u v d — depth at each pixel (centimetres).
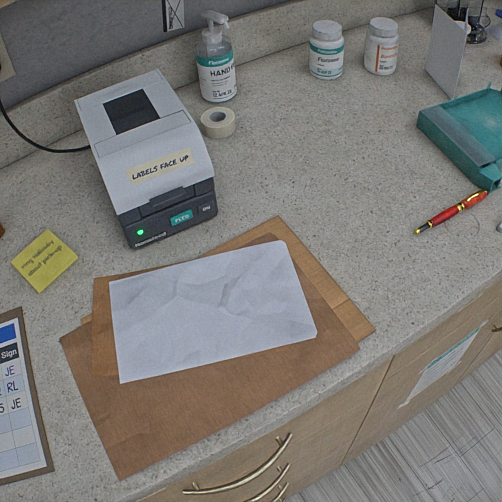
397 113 81.9
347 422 82.3
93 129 62.9
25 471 50.1
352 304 60.6
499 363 146.3
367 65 88.9
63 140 84.0
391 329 58.6
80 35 74.5
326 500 127.5
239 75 91.0
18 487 49.2
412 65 90.6
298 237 67.7
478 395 141.0
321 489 129.6
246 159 77.2
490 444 130.9
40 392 56.6
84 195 75.4
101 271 66.7
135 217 63.2
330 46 82.6
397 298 61.1
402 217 68.5
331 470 120.5
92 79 79.2
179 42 82.8
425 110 76.5
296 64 92.1
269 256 65.2
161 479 50.0
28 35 69.4
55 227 72.1
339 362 56.1
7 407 55.0
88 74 78.4
